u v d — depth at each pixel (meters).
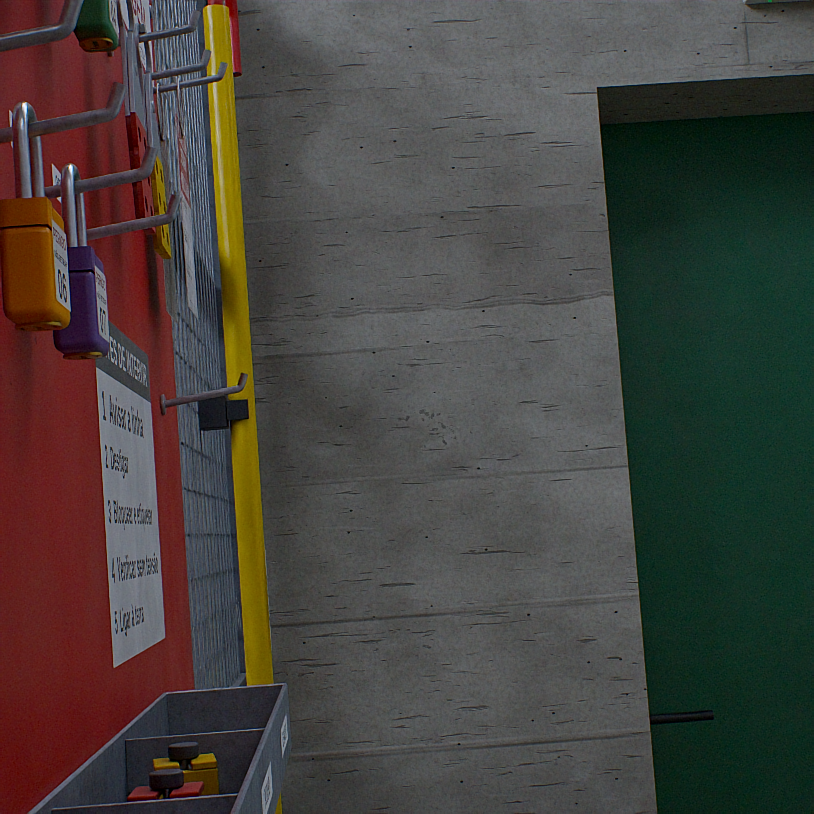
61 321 0.594
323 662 2.487
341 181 2.547
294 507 2.504
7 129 0.596
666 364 2.843
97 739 0.802
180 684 1.198
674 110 2.763
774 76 2.590
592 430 2.531
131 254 1.082
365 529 2.506
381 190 2.548
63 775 0.704
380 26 2.569
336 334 2.528
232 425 1.921
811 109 2.828
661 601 2.810
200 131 2.324
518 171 2.559
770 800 2.790
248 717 1.084
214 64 1.950
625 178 2.866
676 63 2.583
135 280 1.094
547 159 2.562
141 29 1.034
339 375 2.523
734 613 2.813
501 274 2.545
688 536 2.821
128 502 0.977
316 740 2.477
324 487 2.508
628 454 2.828
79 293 0.675
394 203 2.547
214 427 1.910
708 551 2.820
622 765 2.492
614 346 2.543
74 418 0.801
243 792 0.632
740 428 2.839
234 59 2.353
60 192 0.695
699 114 2.805
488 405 2.528
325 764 2.475
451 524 2.511
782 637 2.813
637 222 2.861
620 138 2.872
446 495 2.515
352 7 2.570
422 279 2.540
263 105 2.552
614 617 2.510
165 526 1.172
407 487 2.513
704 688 2.801
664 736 2.792
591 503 2.522
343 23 2.567
